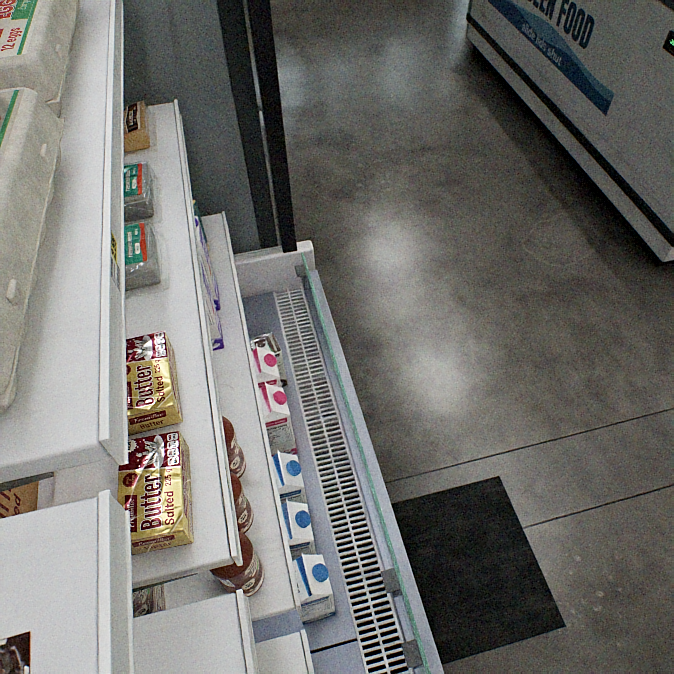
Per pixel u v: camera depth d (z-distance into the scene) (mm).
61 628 263
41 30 509
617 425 1776
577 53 2325
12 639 260
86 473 601
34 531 293
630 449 1723
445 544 1560
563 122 2509
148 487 546
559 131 2581
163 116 1034
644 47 1954
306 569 910
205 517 568
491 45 2989
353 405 1301
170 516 527
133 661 280
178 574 543
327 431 1339
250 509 831
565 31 2369
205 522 565
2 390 305
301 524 974
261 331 1516
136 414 598
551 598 1465
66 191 470
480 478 1681
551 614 1441
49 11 541
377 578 1119
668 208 2016
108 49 632
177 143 979
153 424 622
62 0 586
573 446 1736
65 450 322
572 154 2522
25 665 253
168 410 609
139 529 520
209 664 487
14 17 525
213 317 984
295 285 1606
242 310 1112
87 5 711
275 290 1601
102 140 516
